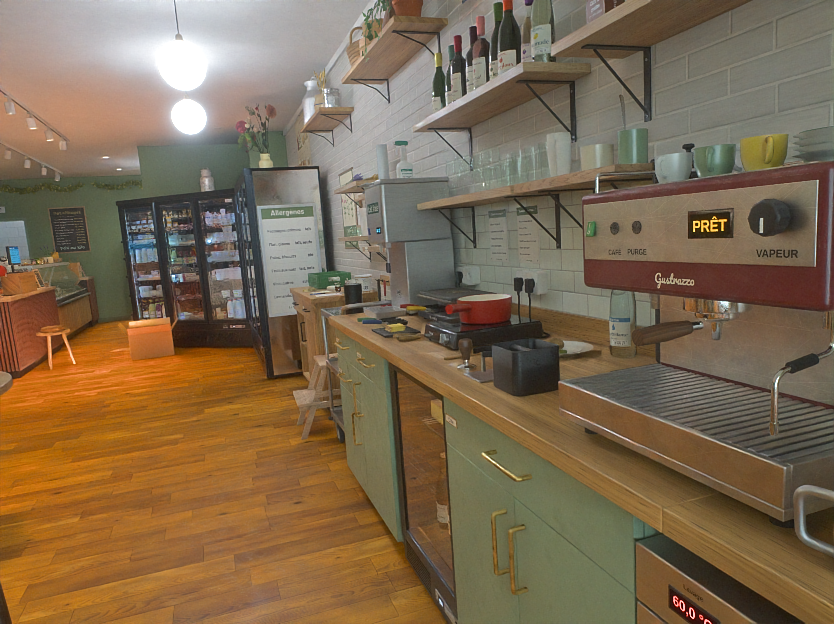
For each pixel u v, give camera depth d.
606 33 1.445
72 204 11.185
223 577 2.383
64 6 3.517
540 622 1.273
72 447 4.137
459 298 2.176
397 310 2.884
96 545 2.718
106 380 6.249
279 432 4.146
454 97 2.426
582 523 1.072
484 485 1.474
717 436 0.802
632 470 0.949
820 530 0.735
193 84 3.329
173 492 3.251
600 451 1.036
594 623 1.073
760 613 0.740
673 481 0.900
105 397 5.512
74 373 6.743
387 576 2.310
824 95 1.169
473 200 2.175
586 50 1.579
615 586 0.998
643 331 0.889
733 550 0.710
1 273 6.539
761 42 1.283
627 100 1.698
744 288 0.788
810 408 0.885
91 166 9.973
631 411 0.945
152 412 4.888
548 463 1.163
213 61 4.778
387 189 2.745
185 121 4.543
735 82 1.356
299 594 2.233
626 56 1.665
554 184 1.668
